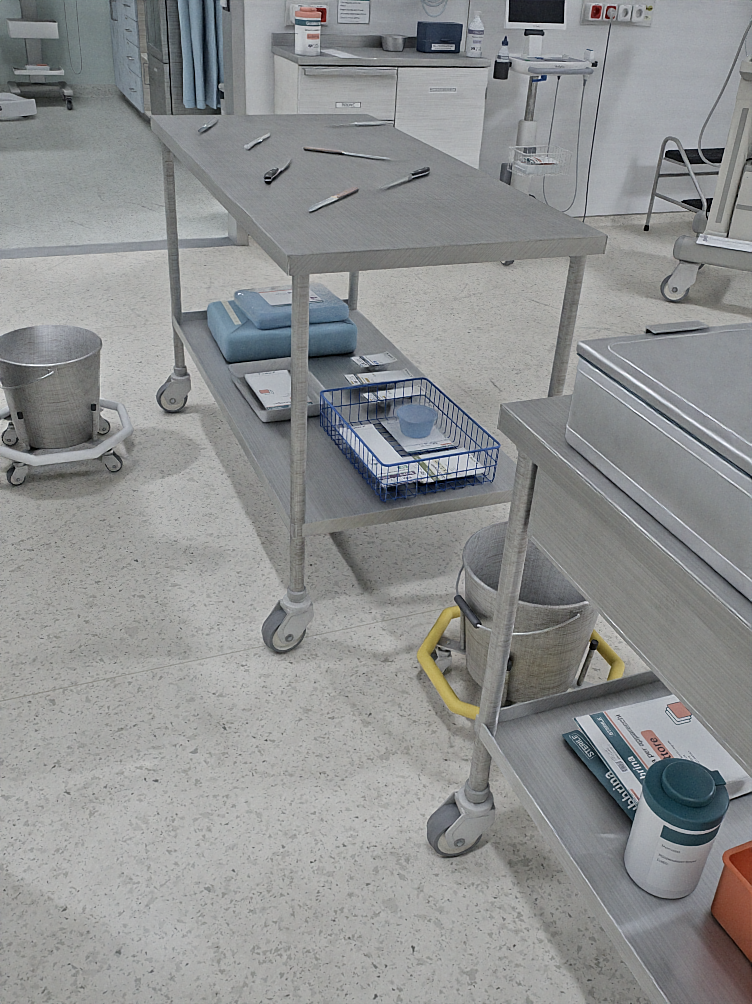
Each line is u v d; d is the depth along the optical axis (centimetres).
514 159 468.8
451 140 435.5
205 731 187.8
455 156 440.2
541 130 493.6
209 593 225.9
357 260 166.4
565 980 147.3
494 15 453.8
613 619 112.9
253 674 202.7
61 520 249.0
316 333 271.4
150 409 307.1
